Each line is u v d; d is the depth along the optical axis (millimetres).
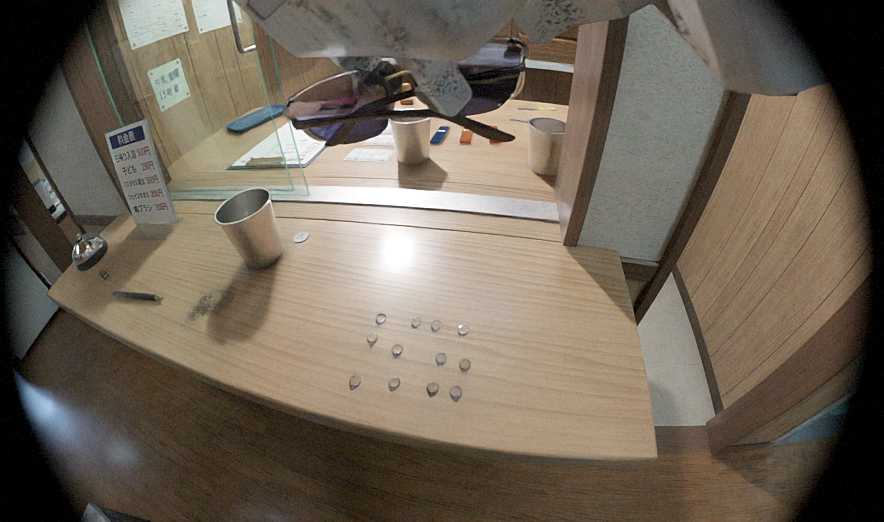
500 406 265
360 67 174
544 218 440
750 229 968
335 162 596
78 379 1170
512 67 150
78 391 1118
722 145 256
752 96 875
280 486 961
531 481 972
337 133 190
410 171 552
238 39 300
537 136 489
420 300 351
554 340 308
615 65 241
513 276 371
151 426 1061
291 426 1130
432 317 335
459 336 316
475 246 409
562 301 342
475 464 1031
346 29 93
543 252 397
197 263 410
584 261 384
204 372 287
